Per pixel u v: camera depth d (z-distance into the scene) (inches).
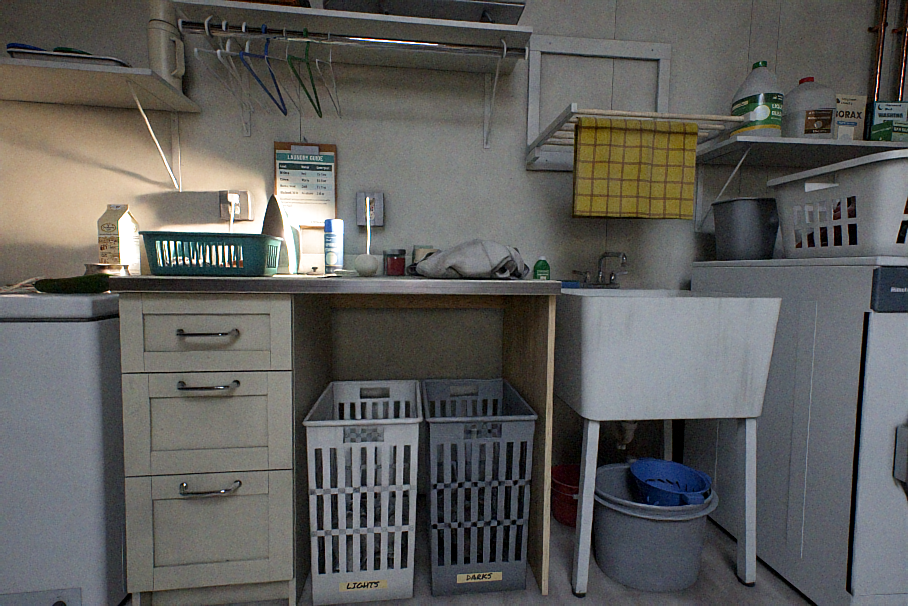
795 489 49.24
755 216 59.51
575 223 69.01
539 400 49.39
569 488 60.16
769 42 70.55
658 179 54.53
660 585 49.12
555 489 62.22
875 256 41.33
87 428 41.27
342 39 52.21
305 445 49.15
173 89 54.54
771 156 66.30
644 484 51.78
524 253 68.40
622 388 45.98
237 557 44.24
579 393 47.56
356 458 45.51
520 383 57.72
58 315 40.16
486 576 48.46
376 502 61.45
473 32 54.69
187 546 43.60
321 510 51.07
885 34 72.70
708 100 70.08
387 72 64.15
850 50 72.22
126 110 60.60
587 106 67.91
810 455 47.47
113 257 53.17
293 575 44.91
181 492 41.45
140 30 60.13
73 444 41.15
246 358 42.68
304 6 55.38
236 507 43.88
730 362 46.99
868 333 41.66
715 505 49.89
